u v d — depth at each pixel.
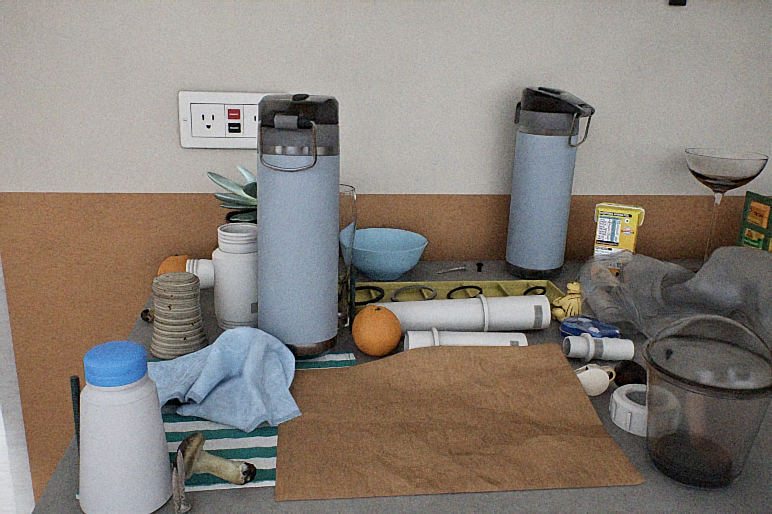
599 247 0.945
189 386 0.584
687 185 1.047
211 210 0.964
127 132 0.918
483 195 1.009
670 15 0.966
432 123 0.968
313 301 0.661
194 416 0.580
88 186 0.932
